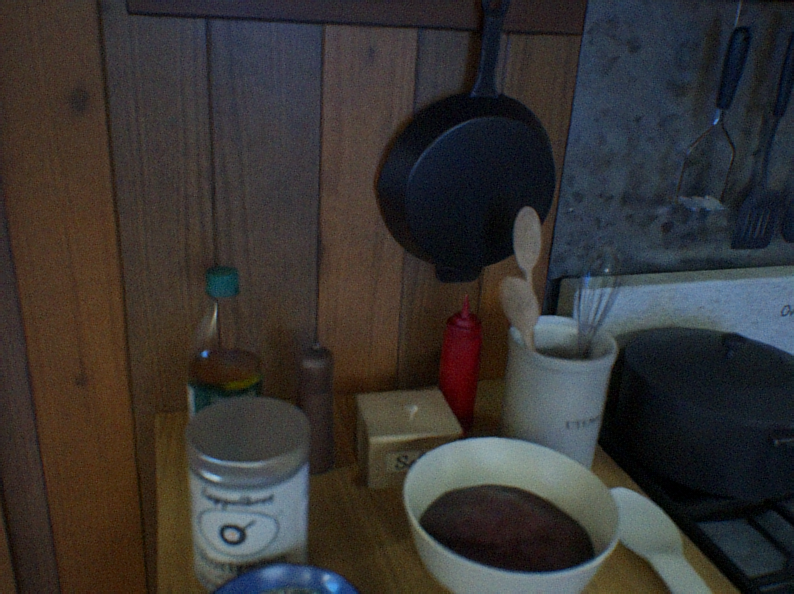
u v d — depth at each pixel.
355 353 1.140
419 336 1.162
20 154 0.898
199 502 0.734
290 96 0.965
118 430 1.074
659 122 1.134
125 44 0.887
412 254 1.088
